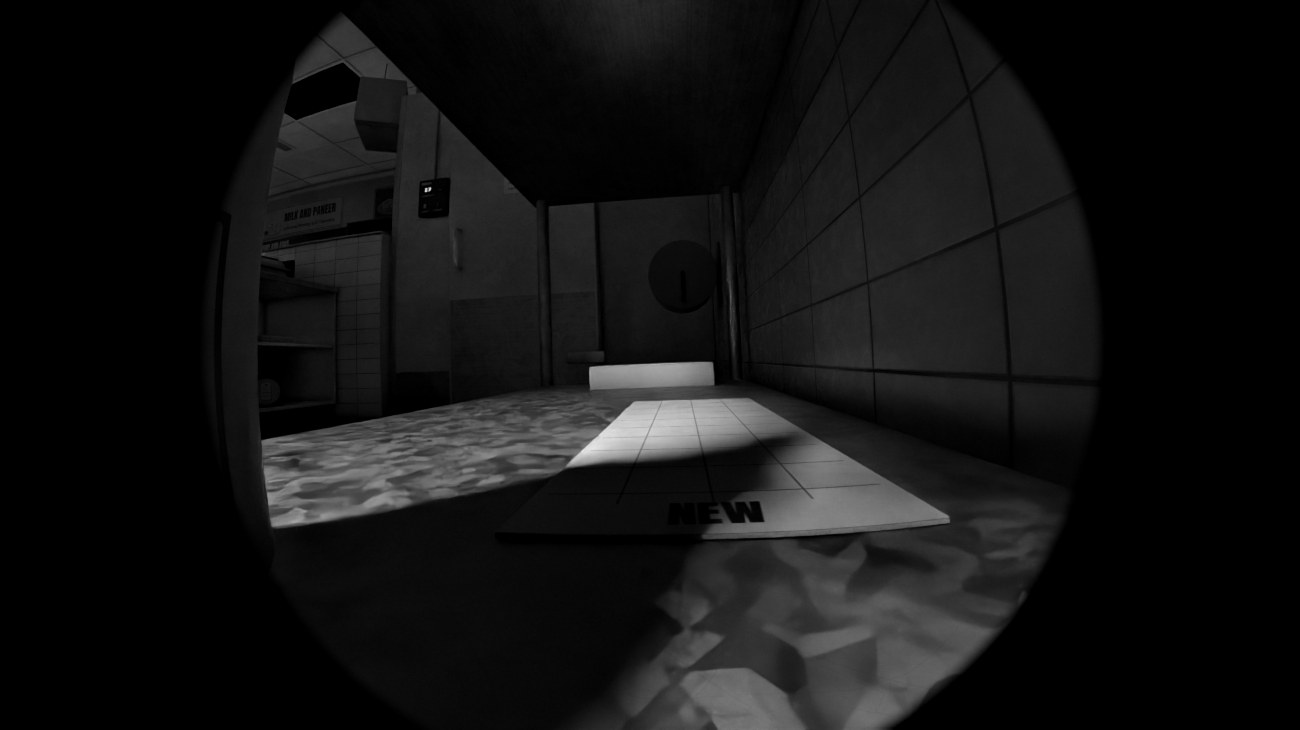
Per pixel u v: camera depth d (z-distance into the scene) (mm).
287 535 149
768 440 319
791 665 84
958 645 79
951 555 123
